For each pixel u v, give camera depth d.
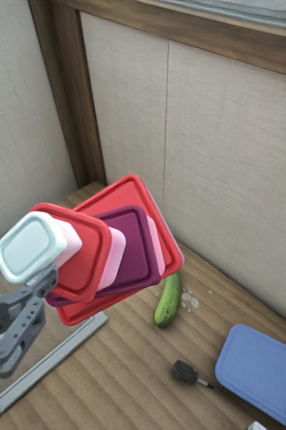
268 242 0.648
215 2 0.476
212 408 0.610
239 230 0.694
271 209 0.593
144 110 0.714
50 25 0.769
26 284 0.273
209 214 0.743
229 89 0.520
